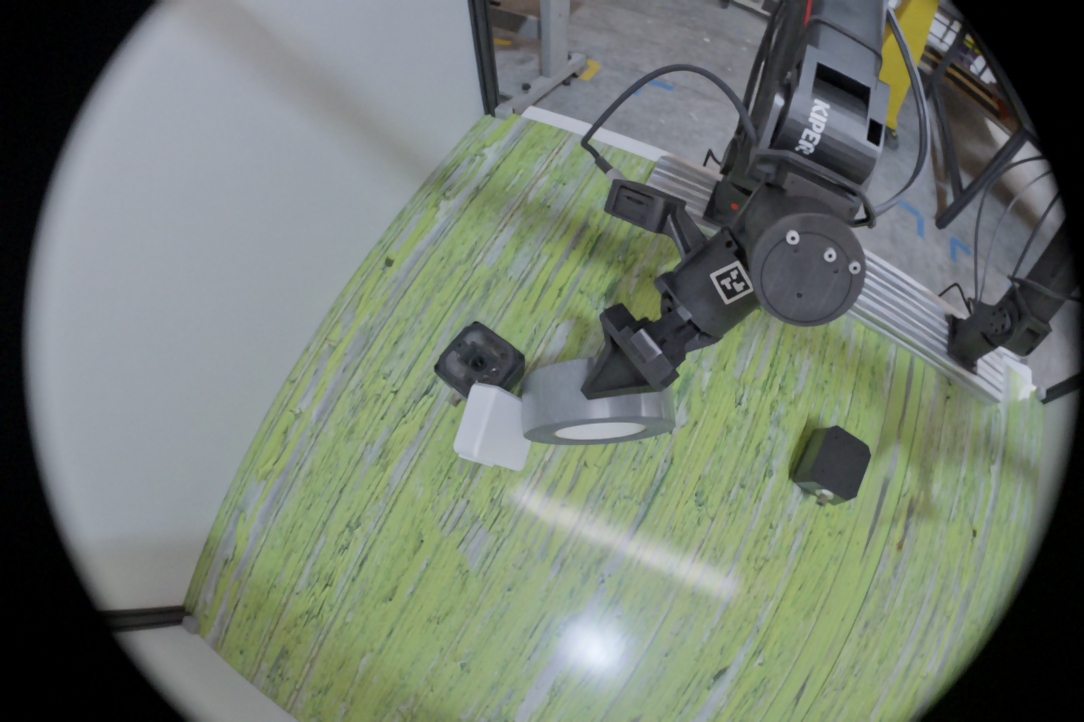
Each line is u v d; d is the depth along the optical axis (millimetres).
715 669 377
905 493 434
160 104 200
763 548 424
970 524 408
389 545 430
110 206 199
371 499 447
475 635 397
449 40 468
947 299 1488
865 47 194
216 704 272
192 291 313
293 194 384
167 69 189
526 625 402
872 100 195
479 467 461
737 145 415
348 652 383
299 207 401
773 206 217
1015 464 430
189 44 193
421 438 472
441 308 524
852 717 330
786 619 392
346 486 452
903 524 420
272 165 340
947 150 1588
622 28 2075
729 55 2009
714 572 418
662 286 306
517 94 1672
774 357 500
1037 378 1341
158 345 292
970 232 1633
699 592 411
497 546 432
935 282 1516
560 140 618
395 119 468
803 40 219
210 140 262
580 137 620
